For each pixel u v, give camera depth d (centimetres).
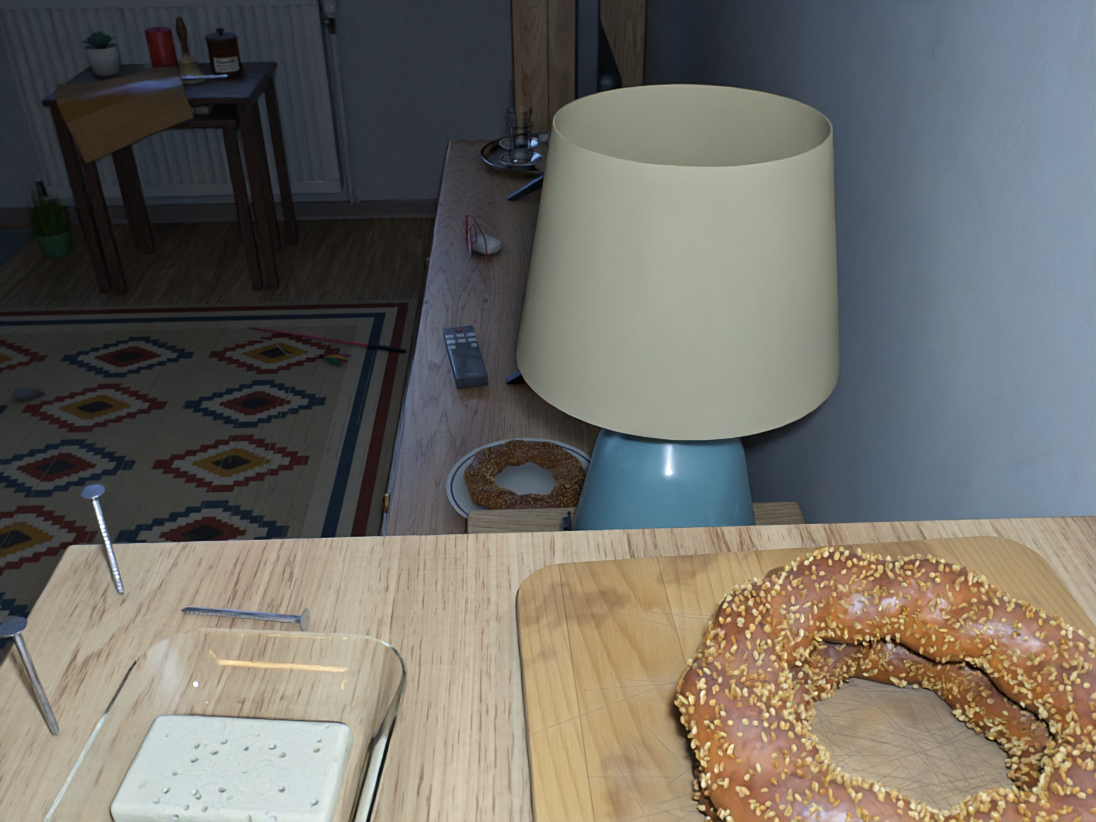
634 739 37.6
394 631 44.9
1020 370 60.0
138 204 299.1
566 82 130.8
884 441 83.2
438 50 304.6
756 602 35.7
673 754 37.0
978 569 45.4
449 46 304.1
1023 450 59.9
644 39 229.8
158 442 221.0
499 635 44.7
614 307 66.9
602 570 45.5
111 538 193.6
